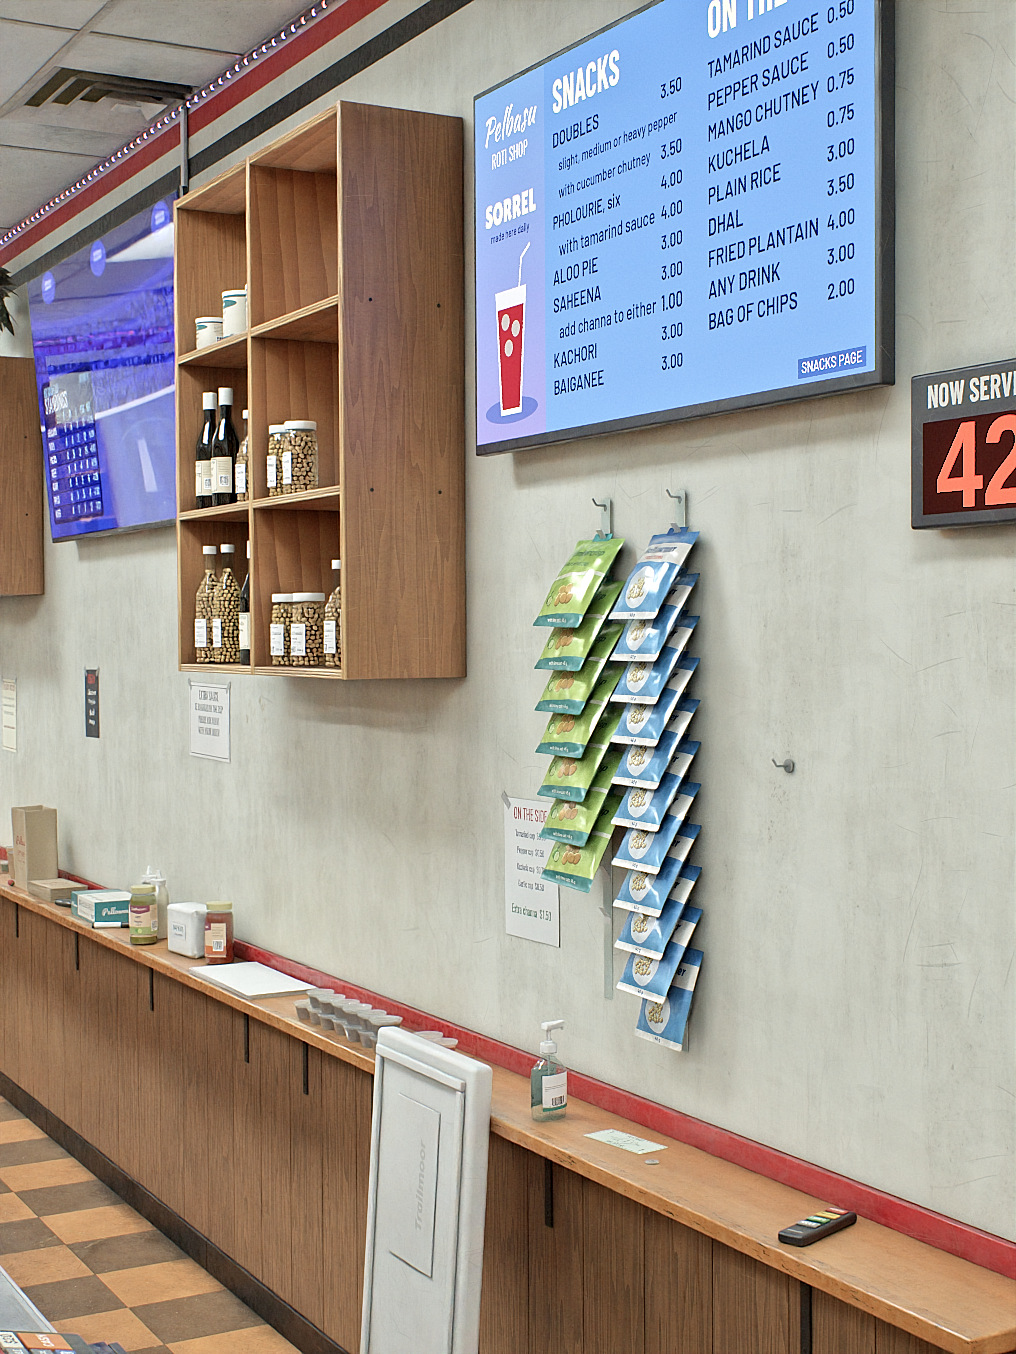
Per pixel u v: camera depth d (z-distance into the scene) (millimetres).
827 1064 2950
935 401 2637
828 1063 2948
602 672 3403
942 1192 2724
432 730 4135
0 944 7473
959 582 2671
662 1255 3342
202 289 4739
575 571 3443
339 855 4588
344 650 3847
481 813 3942
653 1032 3282
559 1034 3675
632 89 3251
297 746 4807
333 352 4374
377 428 3872
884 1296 2517
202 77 5198
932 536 2718
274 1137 4952
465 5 3941
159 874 5495
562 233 3466
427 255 3920
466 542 3979
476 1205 3444
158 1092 5783
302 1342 4787
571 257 3439
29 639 7067
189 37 4855
